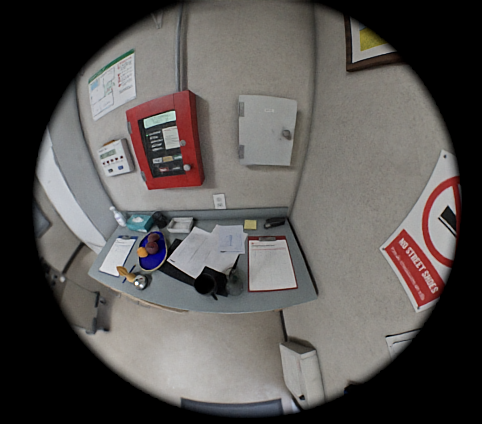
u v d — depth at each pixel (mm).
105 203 586
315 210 534
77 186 328
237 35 212
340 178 358
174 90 346
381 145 176
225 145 541
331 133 362
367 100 167
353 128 254
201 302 389
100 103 243
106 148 385
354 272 269
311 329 405
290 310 714
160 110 335
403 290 95
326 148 411
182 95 317
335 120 321
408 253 110
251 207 785
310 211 580
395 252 145
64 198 284
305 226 632
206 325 806
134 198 664
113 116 326
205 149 543
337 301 308
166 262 518
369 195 240
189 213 761
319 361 237
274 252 600
